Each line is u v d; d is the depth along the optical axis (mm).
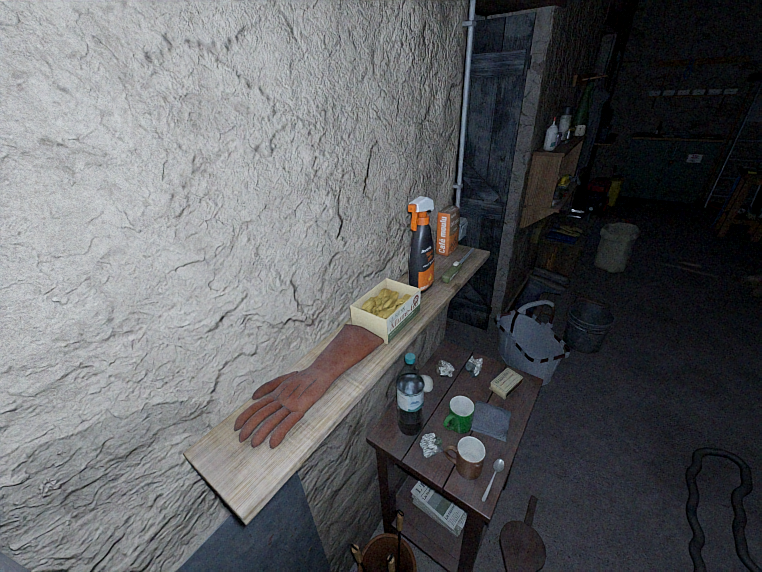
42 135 328
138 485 517
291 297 659
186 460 575
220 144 476
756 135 4253
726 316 2610
